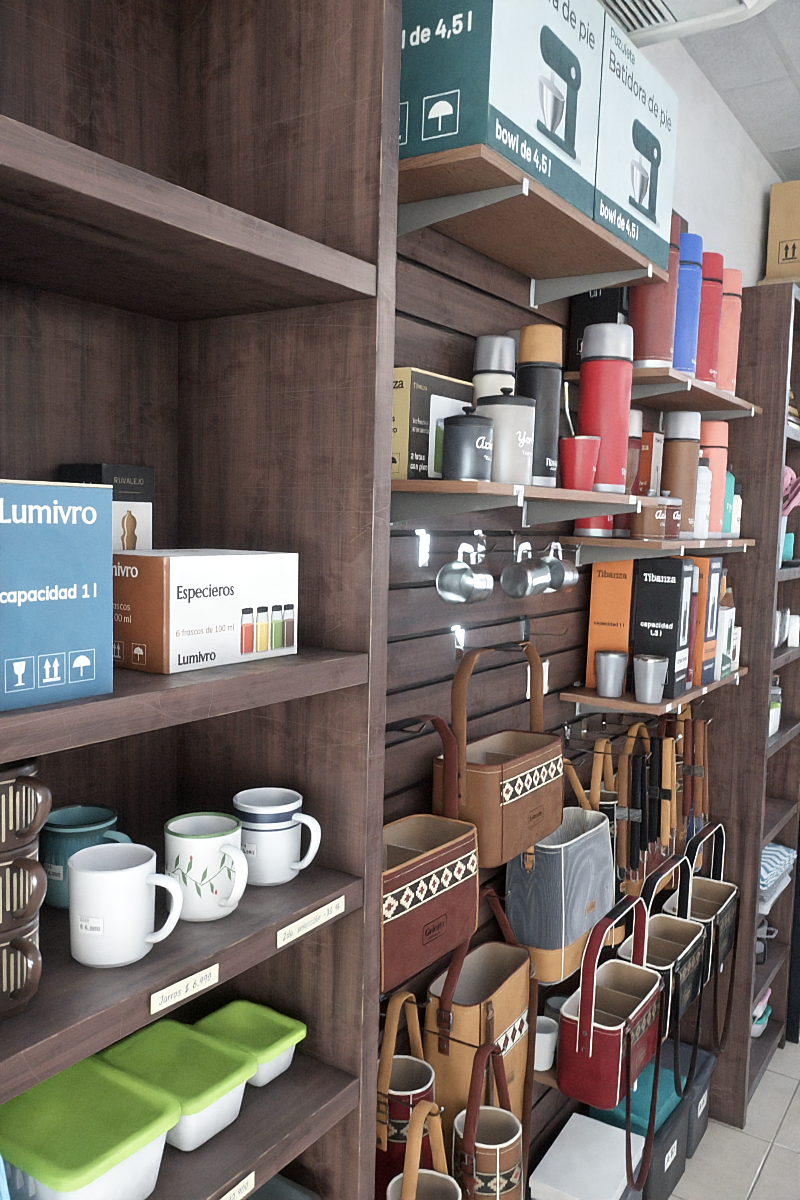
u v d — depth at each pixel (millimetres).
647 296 2113
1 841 779
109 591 824
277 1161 1036
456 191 1509
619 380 1912
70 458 1129
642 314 2121
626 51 1738
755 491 2830
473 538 1925
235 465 1212
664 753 2342
